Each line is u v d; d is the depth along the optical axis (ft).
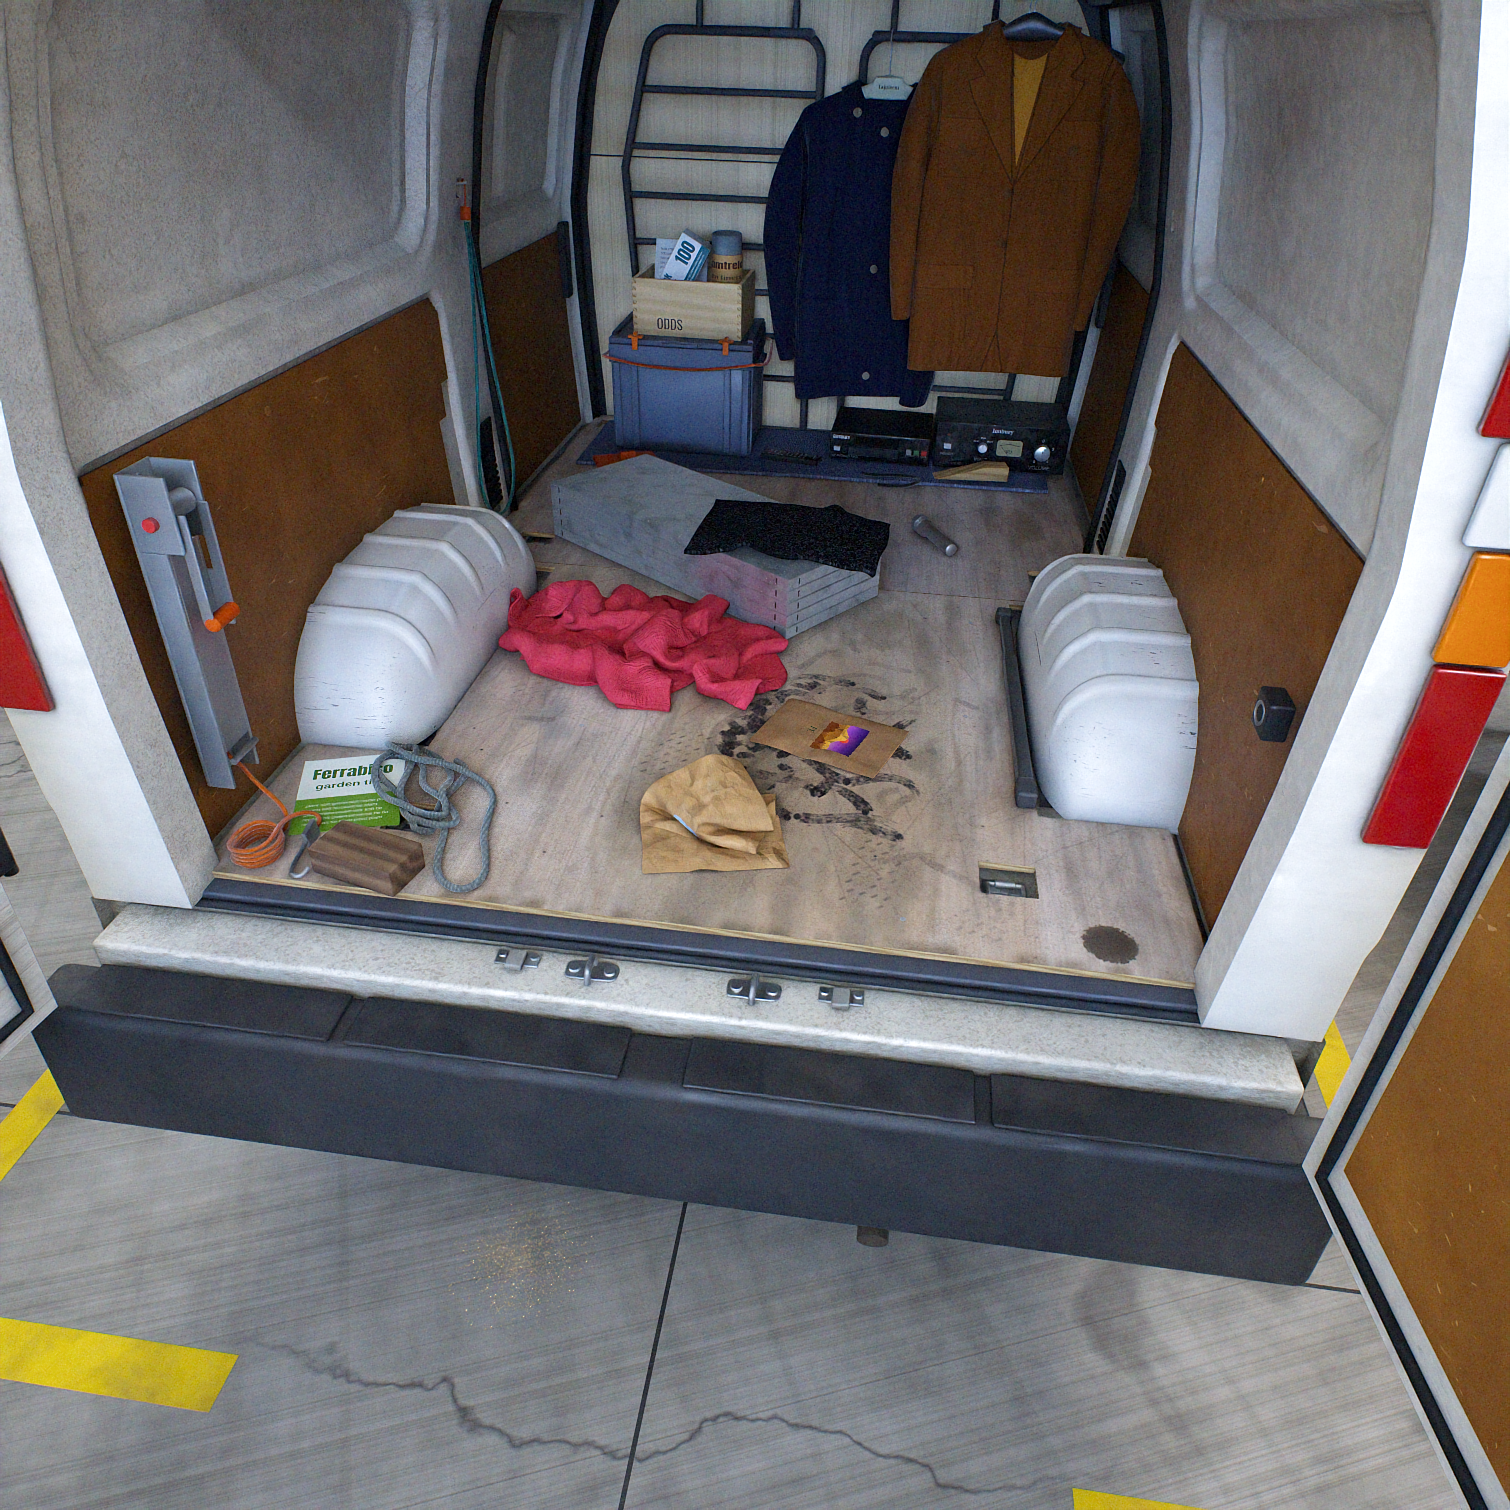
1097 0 8.366
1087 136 8.128
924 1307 5.515
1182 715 5.534
